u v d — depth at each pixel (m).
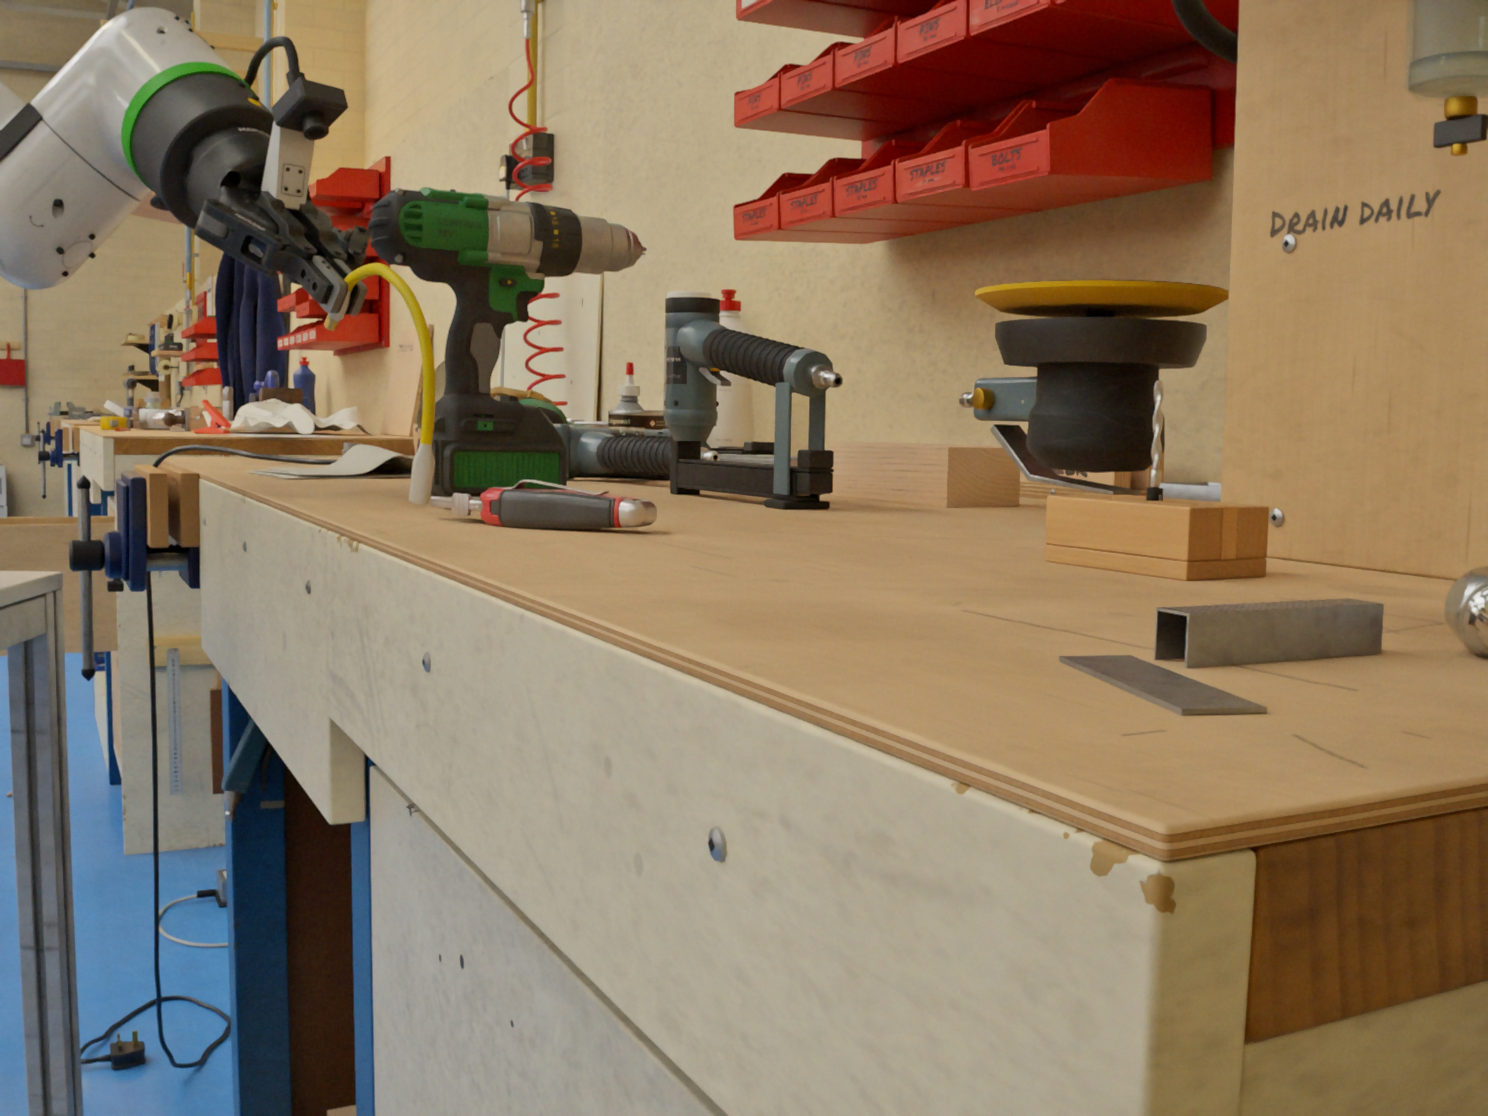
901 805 0.285
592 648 0.438
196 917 2.688
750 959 0.347
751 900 0.345
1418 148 0.608
